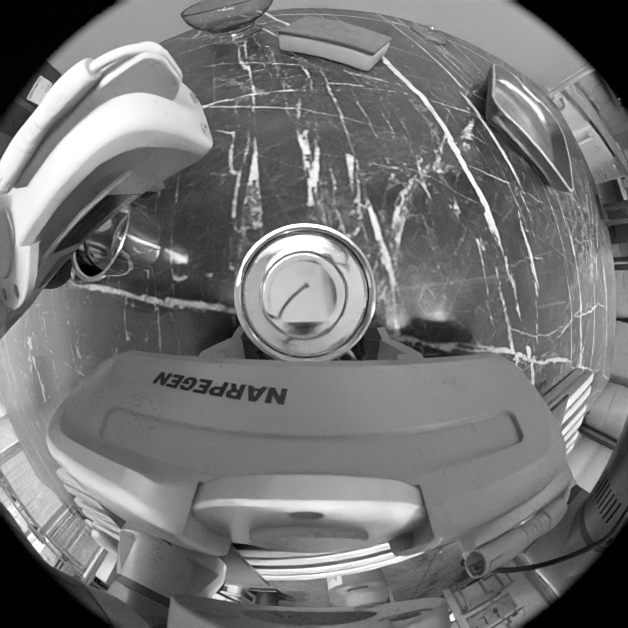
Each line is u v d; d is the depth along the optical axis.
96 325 0.155
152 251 0.143
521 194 0.173
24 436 0.146
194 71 0.136
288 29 0.107
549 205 0.178
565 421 0.175
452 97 0.159
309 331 0.168
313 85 0.151
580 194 0.184
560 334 0.193
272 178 0.158
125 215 0.145
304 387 0.078
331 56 0.139
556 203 0.179
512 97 0.152
